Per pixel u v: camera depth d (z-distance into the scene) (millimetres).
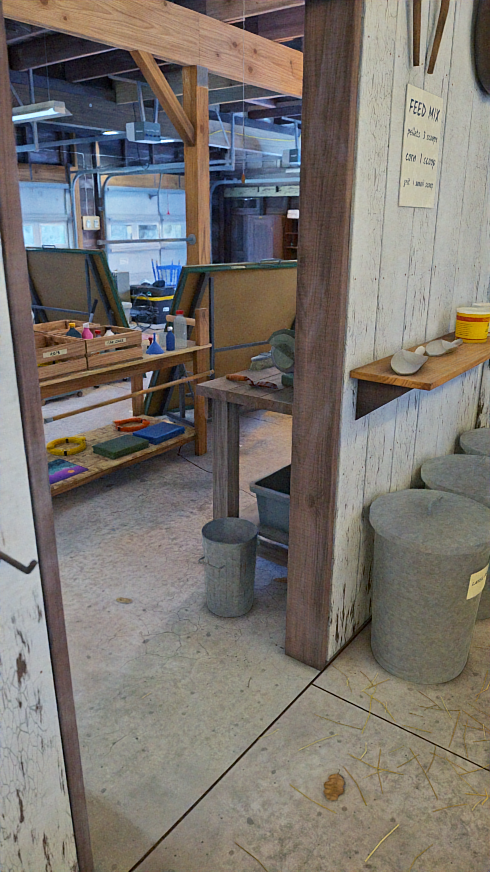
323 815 1723
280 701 2143
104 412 5329
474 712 2092
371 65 1718
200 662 2330
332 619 2279
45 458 1107
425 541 2011
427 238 2274
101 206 10857
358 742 1971
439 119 2135
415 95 1954
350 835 1665
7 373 1014
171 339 3924
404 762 1896
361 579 2426
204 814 1724
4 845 1211
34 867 1291
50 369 3212
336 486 2099
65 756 1303
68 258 5992
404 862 1592
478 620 2581
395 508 2206
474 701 2141
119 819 1708
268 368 2966
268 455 4384
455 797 1777
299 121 9443
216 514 2860
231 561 2490
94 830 1674
